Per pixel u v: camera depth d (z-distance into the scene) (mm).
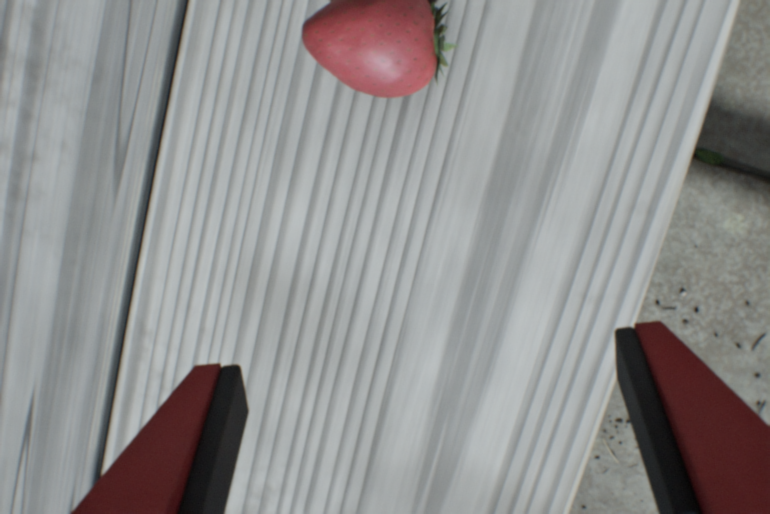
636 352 113
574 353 275
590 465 1212
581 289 271
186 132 290
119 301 309
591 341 273
